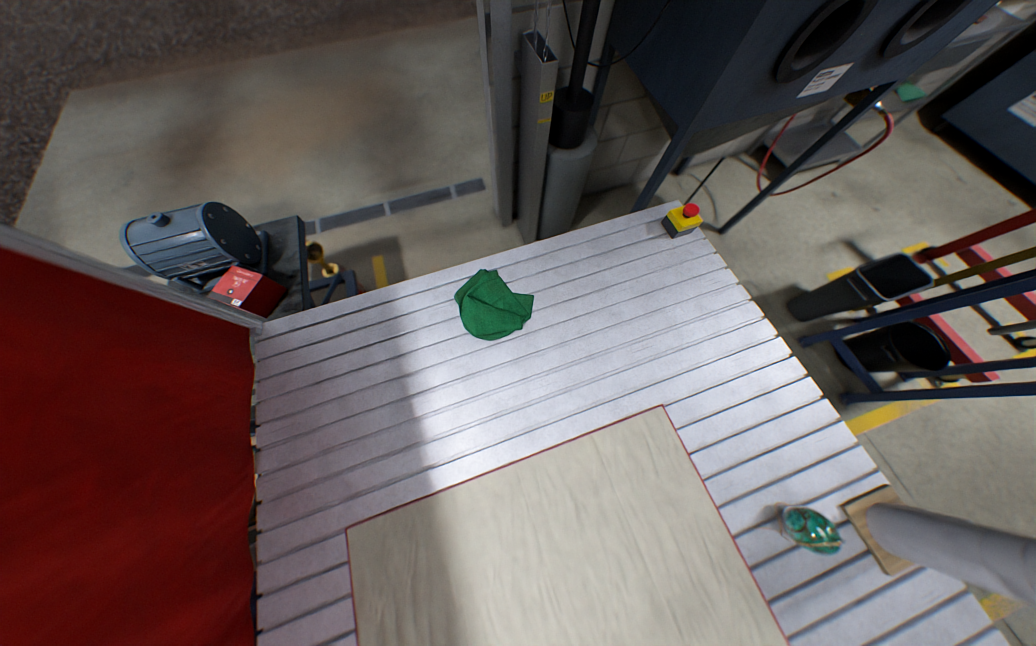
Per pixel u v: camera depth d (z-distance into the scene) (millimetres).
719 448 580
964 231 1785
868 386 1307
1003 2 1468
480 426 600
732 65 707
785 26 658
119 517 371
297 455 582
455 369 646
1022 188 1913
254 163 2068
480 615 486
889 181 1947
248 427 600
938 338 1265
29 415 332
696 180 1967
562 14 980
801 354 1499
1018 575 365
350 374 645
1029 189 1909
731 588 496
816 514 486
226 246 880
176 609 397
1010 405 1393
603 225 796
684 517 536
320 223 1856
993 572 385
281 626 484
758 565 512
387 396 625
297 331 685
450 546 522
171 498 429
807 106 1083
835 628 476
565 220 1597
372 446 588
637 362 661
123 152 2124
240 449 563
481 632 477
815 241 1767
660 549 518
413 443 589
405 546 523
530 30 992
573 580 502
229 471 525
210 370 552
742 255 1733
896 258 1298
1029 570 358
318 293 1661
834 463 568
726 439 588
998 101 1828
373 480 564
